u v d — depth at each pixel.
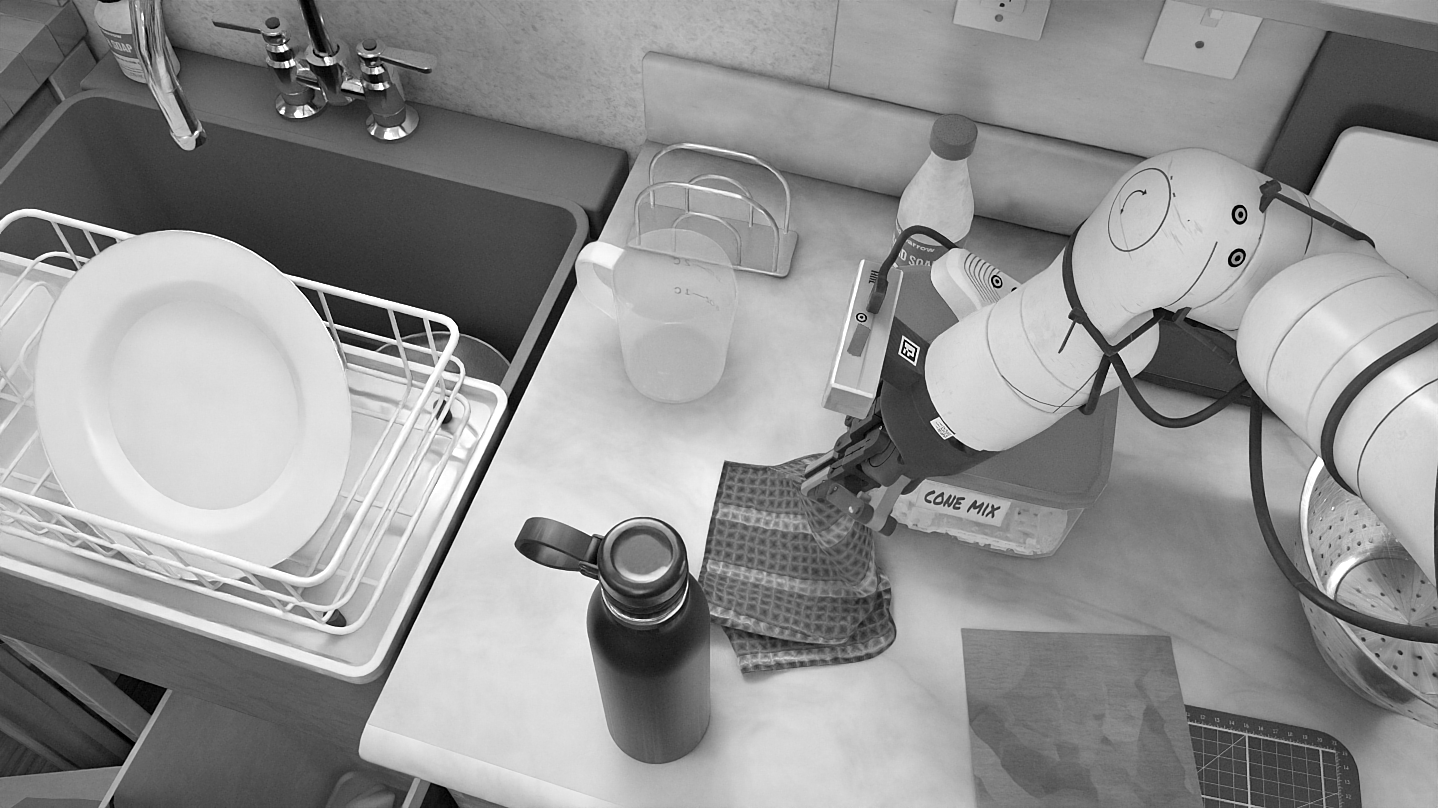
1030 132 1.027
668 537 0.629
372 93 1.143
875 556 0.908
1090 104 0.974
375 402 1.009
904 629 0.875
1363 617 0.392
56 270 1.067
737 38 1.040
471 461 0.961
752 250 1.070
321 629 0.871
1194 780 0.812
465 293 1.307
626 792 0.809
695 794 0.809
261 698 1.094
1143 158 1.002
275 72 1.162
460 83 1.192
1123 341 0.546
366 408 1.005
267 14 1.195
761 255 1.066
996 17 0.927
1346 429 0.416
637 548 0.626
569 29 1.090
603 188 1.156
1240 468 0.953
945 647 0.868
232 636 0.878
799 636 0.856
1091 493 0.821
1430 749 0.829
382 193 1.211
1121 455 0.959
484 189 1.158
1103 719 0.835
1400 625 0.376
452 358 0.942
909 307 0.911
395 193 1.204
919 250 0.965
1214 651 0.867
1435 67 0.841
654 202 1.092
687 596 0.657
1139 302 0.519
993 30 0.939
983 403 0.622
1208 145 0.972
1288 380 0.444
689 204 1.105
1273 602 0.889
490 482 0.941
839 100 1.039
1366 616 0.391
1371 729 0.836
